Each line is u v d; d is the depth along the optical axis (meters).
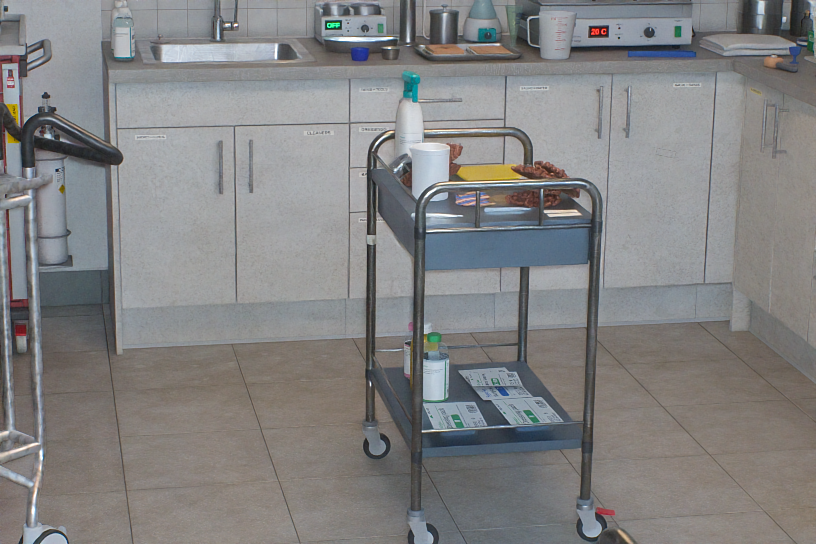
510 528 4.474
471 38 6.114
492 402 4.585
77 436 5.047
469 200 4.328
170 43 5.996
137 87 5.539
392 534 4.429
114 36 5.610
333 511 4.562
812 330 5.419
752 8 6.279
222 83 5.586
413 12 6.009
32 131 4.045
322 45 6.013
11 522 4.469
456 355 5.787
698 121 5.920
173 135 5.598
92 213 6.203
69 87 6.077
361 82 5.669
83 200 6.185
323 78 5.602
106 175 6.050
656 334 6.031
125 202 5.624
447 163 4.345
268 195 5.706
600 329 6.076
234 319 5.859
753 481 4.791
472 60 5.746
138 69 5.491
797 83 5.400
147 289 5.710
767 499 4.674
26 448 4.208
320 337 5.929
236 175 5.670
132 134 5.573
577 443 4.345
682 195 5.977
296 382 5.513
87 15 6.027
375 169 4.683
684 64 5.817
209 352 5.784
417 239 4.113
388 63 5.665
